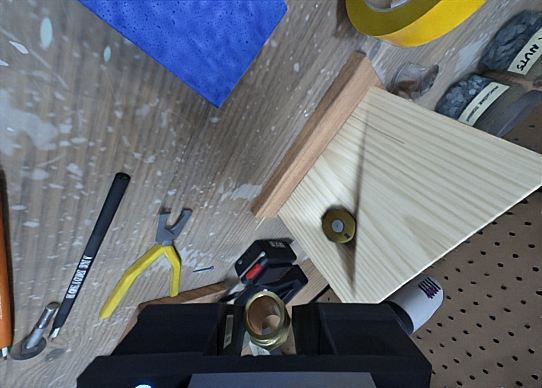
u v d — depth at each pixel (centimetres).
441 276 41.2
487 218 15.9
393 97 21.2
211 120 17.7
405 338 6.0
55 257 18.8
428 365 5.3
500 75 39.4
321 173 25.9
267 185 27.0
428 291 35.2
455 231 17.0
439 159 18.2
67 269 20.2
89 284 22.9
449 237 17.2
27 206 15.1
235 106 18.0
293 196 28.6
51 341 24.7
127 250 22.5
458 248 40.0
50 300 21.7
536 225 34.4
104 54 12.0
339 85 21.4
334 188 24.5
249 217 30.6
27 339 22.1
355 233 22.2
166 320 6.5
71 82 12.2
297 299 63.4
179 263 27.0
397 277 19.3
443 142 18.1
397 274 19.3
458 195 17.1
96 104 13.3
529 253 34.5
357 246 22.0
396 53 24.4
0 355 22.6
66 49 11.3
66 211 16.6
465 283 38.9
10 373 25.9
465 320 38.5
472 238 38.9
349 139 23.9
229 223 29.0
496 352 35.8
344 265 22.7
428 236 18.1
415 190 19.1
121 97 13.7
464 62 34.0
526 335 34.0
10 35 10.2
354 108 24.0
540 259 33.8
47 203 15.6
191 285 35.0
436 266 41.8
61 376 32.3
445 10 12.6
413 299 33.4
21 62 10.9
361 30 15.5
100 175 16.1
